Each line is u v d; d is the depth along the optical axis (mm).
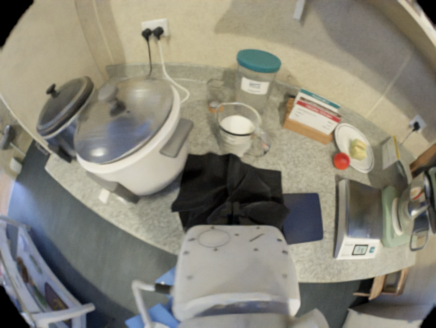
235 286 79
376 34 176
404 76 208
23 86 161
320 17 238
